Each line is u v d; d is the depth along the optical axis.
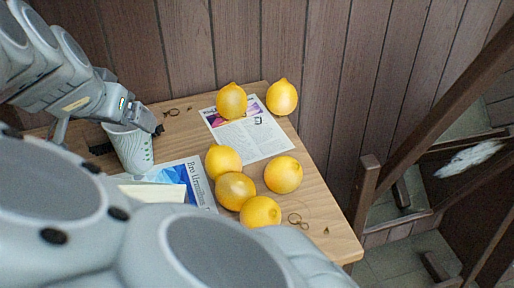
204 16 0.868
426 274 1.657
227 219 0.226
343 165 1.323
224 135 0.891
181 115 0.933
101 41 0.837
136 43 0.861
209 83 0.977
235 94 0.875
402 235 1.740
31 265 0.139
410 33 1.058
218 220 0.218
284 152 0.857
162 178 0.816
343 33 0.998
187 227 0.191
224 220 0.223
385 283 1.634
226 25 0.894
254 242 0.212
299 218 0.753
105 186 0.197
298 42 0.976
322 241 0.722
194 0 0.840
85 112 0.616
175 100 0.966
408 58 1.111
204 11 0.861
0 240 0.137
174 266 0.166
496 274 1.512
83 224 0.163
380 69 1.107
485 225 1.508
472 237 1.588
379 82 1.136
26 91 0.491
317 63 1.032
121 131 0.814
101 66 0.871
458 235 1.662
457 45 1.133
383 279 1.645
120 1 0.798
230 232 0.207
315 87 1.081
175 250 0.172
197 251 0.178
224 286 0.166
